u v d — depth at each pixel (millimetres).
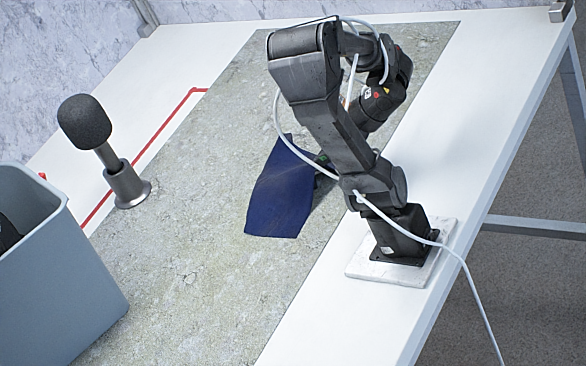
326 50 1127
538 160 2693
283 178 1614
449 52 1786
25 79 2100
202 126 1934
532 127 2812
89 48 2248
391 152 1624
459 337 2323
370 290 1393
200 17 2301
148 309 1559
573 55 1792
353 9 2029
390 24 1946
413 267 1379
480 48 1755
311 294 1436
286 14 2144
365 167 1267
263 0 2147
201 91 2051
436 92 1705
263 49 2080
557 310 2268
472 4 1861
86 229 1819
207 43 2215
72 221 1434
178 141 1927
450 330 2351
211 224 1668
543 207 2545
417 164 1571
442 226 1420
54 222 1405
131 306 1583
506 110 1587
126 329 1543
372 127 1468
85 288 1493
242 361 1384
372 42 1348
